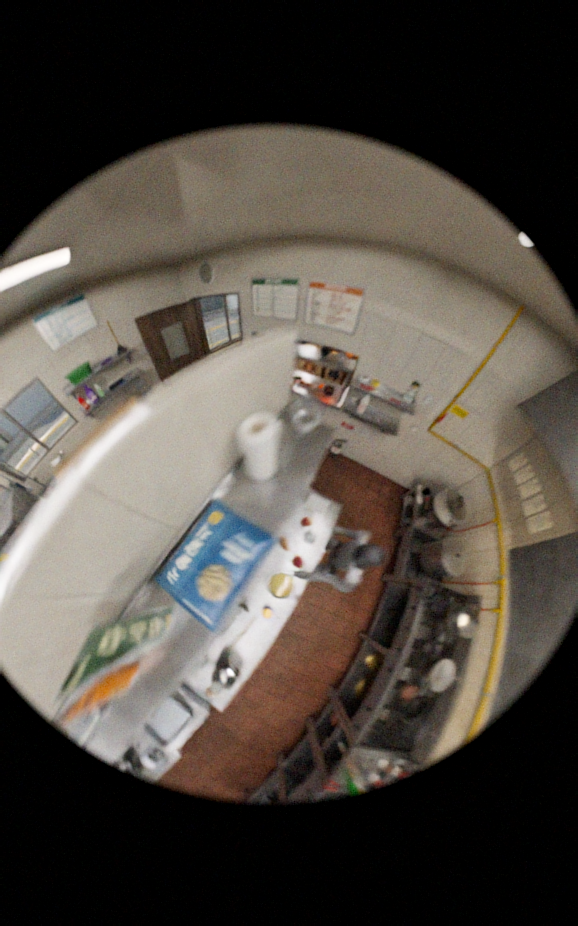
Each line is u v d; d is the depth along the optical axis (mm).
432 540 1444
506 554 609
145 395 2039
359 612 1380
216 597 336
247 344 409
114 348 1319
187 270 1285
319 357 1609
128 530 270
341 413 2045
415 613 816
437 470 1687
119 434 217
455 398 1012
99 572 215
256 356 402
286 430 720
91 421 1469
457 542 1021
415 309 780
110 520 224
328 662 1081
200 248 854
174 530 424
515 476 755
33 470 934
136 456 239
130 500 256
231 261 1086
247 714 722
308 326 1407
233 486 572
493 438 946
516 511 657
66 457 1291
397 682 493
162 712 335
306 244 761
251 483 579
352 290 932
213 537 415
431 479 1840
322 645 1203
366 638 1095
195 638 304
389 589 1346
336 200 234
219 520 451
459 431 1199
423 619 843
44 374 759
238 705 786
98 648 112
